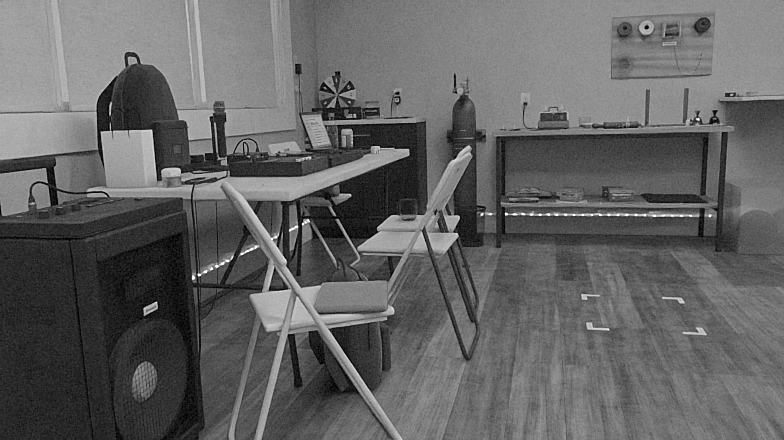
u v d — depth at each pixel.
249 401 2.230
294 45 4.675
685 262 3.936
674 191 4.684
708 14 4.420
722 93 4.500
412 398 2.214
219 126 2.720
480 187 5.006
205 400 2.248
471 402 2.170
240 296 3.505
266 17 4.291
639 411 2.071
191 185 2.203
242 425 2.060
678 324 2.858
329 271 3.986
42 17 2.409
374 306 1.708
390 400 2.204
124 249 1.595
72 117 2.469
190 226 3.334
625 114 4.670
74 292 1.503
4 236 1.516
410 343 2.729
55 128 2.384
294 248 4.321
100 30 2.715
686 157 4.626
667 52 4.520
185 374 1.890
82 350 1.529
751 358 2.462
